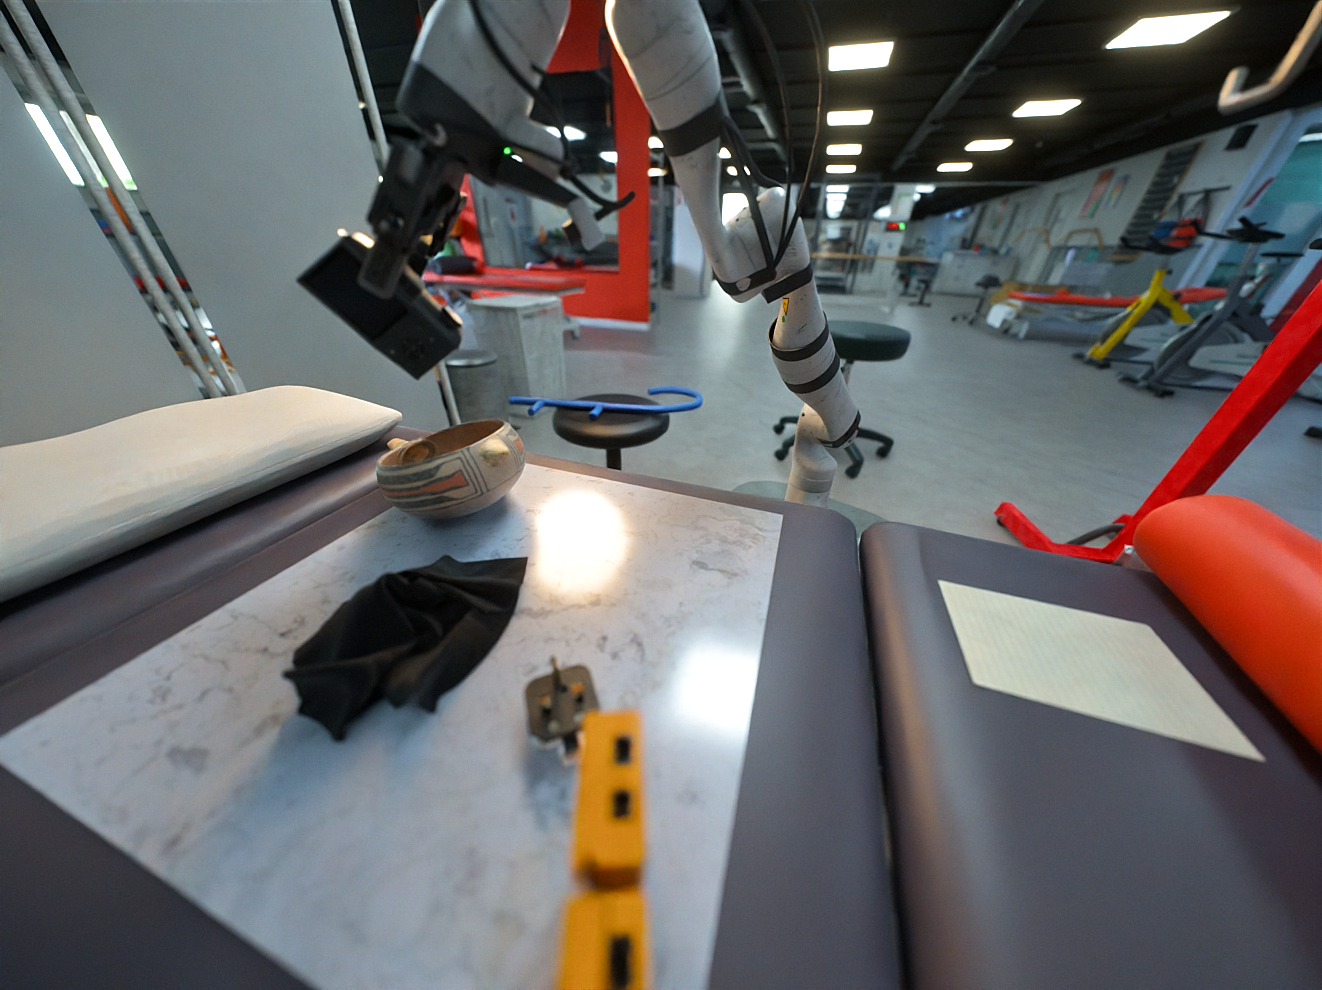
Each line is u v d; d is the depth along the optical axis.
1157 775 0.270
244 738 0.274
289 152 1.058
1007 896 0.220
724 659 0.337
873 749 0.299
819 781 0.264
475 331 2.173
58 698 0.295
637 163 4.131
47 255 0.857
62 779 0.251
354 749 0.270
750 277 0.480
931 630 0.374
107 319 0.946
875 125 7.201
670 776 0.262
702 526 0.496
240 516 0.492
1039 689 0.321
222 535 0.465
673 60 0.329
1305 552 0.325
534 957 0.194
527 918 0.205
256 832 0.231
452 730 0.282
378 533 0.467
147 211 5.613
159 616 0.362
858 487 1.799
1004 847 0.238
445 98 0.279
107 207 0.910
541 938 0.199
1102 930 0.208
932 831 0.253
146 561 0.422
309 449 0.547
